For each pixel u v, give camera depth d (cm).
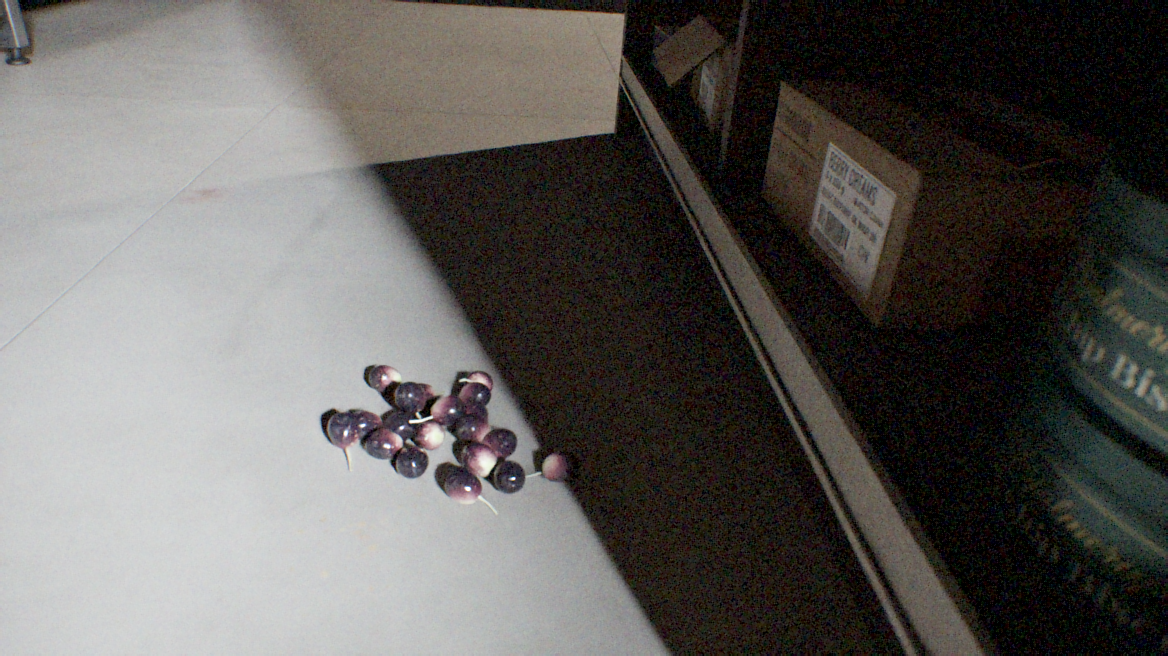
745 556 46.0
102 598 40.9
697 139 80.4
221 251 78.9
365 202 93.2
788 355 44.8
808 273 52.5
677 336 68.8
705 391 61.3
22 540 44.0
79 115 118.5
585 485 50.8
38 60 149.3
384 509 47.8
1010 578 29.2
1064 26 63.1
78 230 81.5
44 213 84.9
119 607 40.4
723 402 60.1
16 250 76.6
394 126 122.8
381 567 43.8
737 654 40.0
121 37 173.7
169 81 140.5
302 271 76.0
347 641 39.4
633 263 82.0
